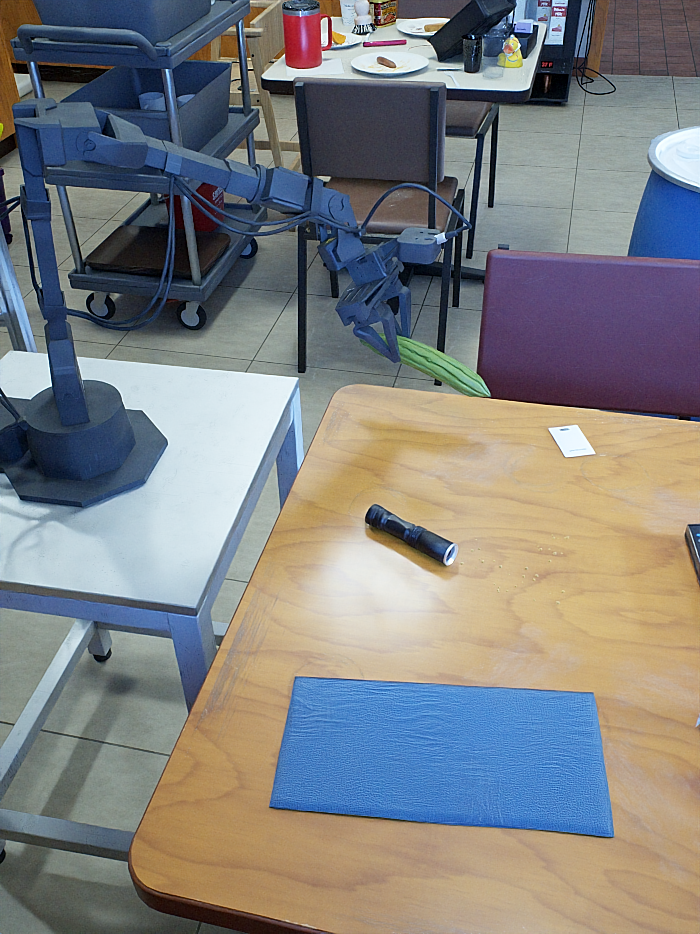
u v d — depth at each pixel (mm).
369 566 998
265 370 2723
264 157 4177
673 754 805
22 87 4943
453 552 1000
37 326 2962
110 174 2590
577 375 1480
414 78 2494
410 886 716
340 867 729
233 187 1031
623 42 5620
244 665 892
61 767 1660
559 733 819
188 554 1053
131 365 1387
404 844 743
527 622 929
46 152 922
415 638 915
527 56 2626
